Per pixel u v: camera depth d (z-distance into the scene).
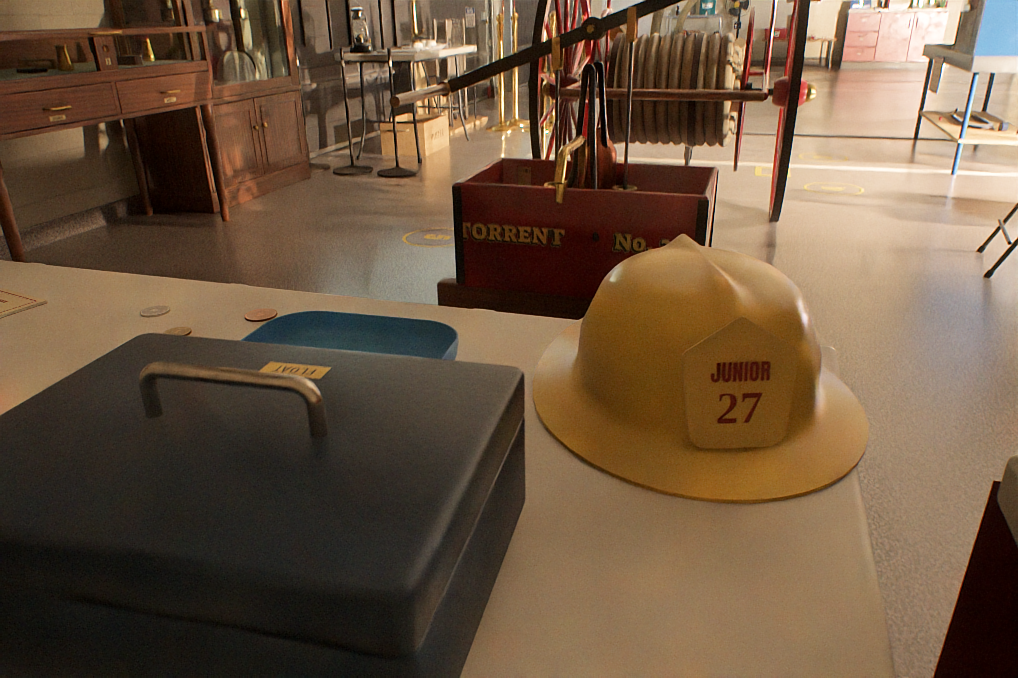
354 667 0.275
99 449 0.347
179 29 3.492
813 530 0.429
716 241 3.527
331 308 0.761
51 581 0.297
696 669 0.341
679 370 0.478
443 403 0.383
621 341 0.507
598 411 0.527
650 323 0.492
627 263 0.560
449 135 6.593
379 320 0.673
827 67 12.717
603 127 2.579
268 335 0.664
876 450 1.864
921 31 12.044
